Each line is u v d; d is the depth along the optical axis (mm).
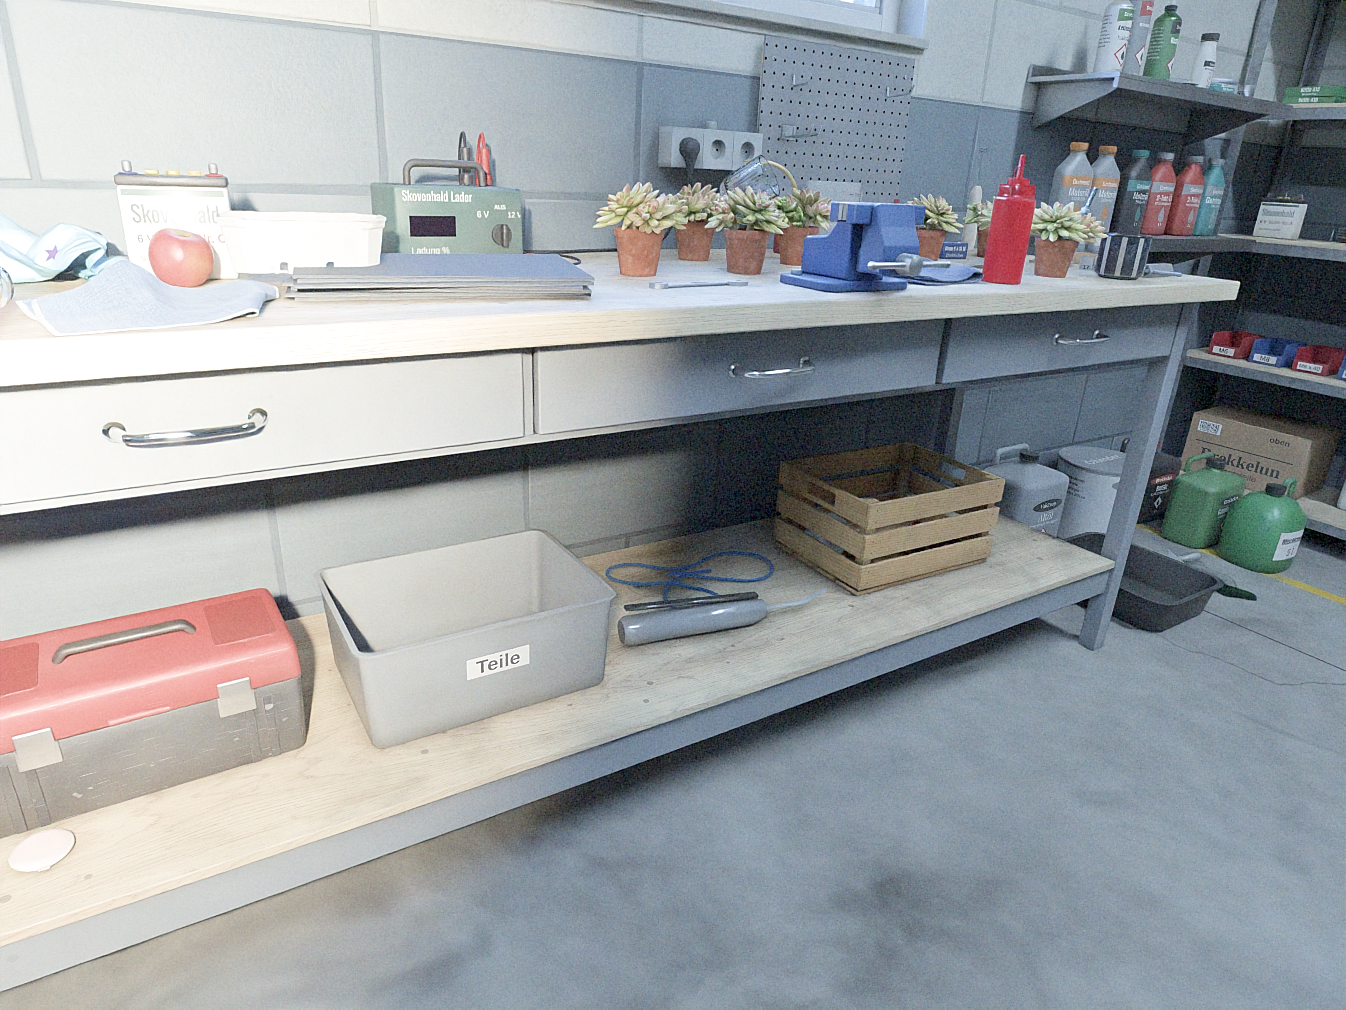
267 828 1078
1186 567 2340
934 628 1672
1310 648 2138
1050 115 2198
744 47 1725
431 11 1398
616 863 1374
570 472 1848
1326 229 2891
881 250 1187
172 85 1247
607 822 1460
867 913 1302
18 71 1150
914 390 1418
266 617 1217
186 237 980
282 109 1333
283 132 1344
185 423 836
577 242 1676
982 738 1730
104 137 1225
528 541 1581
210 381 836
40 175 1201
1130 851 1447
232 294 898
